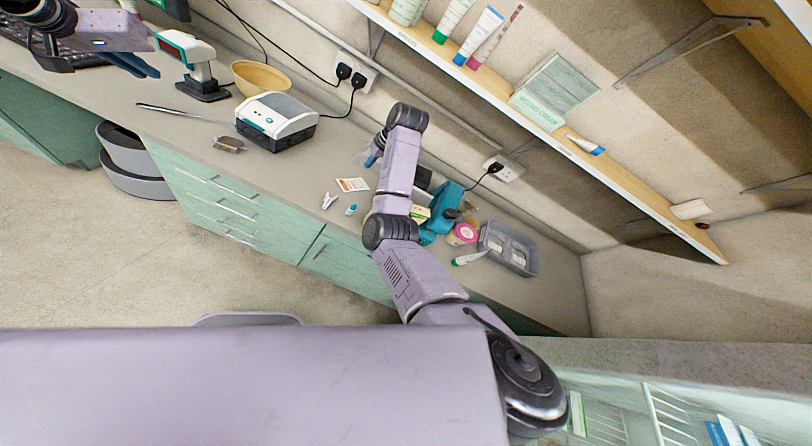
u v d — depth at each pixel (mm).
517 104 589
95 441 69
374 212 485
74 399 72
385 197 450
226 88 776
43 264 977
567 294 1032
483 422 123
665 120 689
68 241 1046
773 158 688
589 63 635
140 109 609
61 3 329
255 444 83
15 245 970
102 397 74
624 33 572
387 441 100
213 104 719
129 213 1198
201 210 1022
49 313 918
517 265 954
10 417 66
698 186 814
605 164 726
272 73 788
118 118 573
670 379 311
